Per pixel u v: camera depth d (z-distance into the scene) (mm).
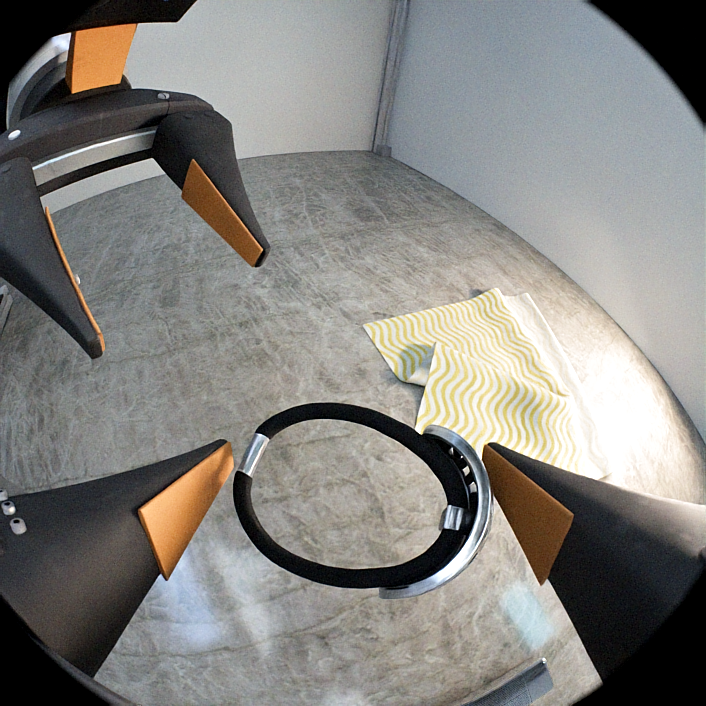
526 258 611
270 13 516
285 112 800
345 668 161
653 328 429
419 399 345
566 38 305
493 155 657
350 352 379
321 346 380
